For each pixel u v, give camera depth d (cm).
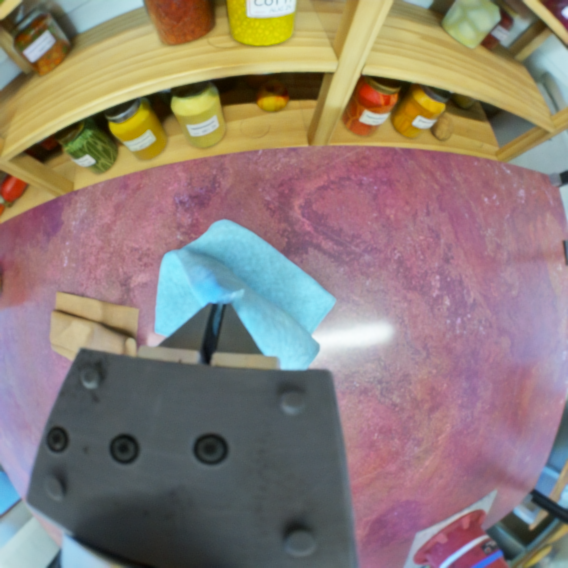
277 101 49.1
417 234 33.6
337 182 33.3
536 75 37.1
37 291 30.2
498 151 56.7
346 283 32.7
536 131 38.6
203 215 32.2
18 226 30.3
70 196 31.2
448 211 34.1
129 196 31.8
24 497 25.7
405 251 33.4
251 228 32.4
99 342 28.2
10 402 28.3
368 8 17.3
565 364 35.1
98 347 28.0
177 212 32.0
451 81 28.8
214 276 18.3
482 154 57.7
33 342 29.7
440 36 29.7
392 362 32.6
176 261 29.5
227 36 27.0
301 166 33.2
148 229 31.7
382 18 18.6
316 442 5.4
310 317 32.0
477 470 32.6
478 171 35.0
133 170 52.2
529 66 35.0
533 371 34.2
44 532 33.5
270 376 6.9
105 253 31.2
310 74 55.7
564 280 35.8
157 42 26.4
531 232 35.4
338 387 32.1
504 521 77.4
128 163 52.2
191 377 6.6
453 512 32.0
